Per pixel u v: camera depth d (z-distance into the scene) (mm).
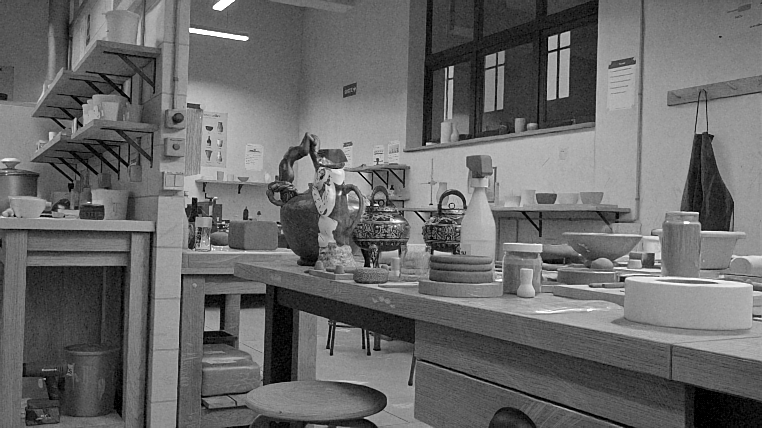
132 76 3431
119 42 2920
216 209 7458
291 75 8591
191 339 3015
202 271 3006
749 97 3679
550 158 4914
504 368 1050
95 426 2841
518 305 1128
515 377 1029
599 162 4533
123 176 3542
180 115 2855
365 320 1536
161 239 2905
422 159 6287
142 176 3165
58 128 5105
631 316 975
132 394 2903
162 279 2907
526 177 5117
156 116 2970
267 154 8450
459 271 1254
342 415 1451
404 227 1836
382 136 6903
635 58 4313
